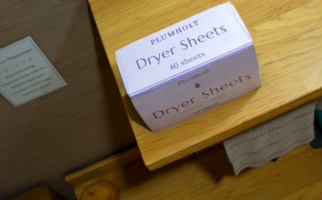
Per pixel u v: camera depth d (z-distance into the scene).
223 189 1.039
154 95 0.483
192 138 0.531
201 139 0.528
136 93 0.478
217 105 0.540
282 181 1.013
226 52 0.473
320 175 0.997
